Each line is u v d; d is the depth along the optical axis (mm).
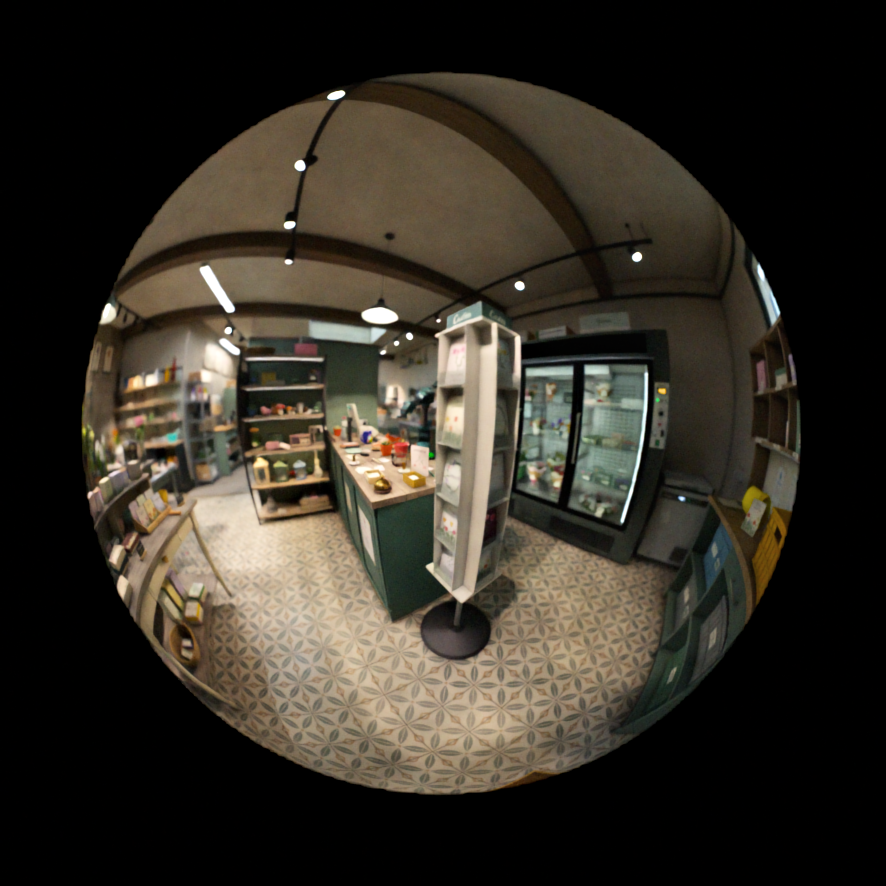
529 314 2529
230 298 1574
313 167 398
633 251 714
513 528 1992
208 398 2188
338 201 813
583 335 1404
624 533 1176
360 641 733
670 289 951
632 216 527
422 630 858
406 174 666
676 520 906
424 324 3809
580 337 1429
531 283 2046
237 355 3874
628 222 612
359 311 3046
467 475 613
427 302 2846
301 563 1250
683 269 647
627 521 1168
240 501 1884
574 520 1578
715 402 803
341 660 578
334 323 4424
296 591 965
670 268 775
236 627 462
